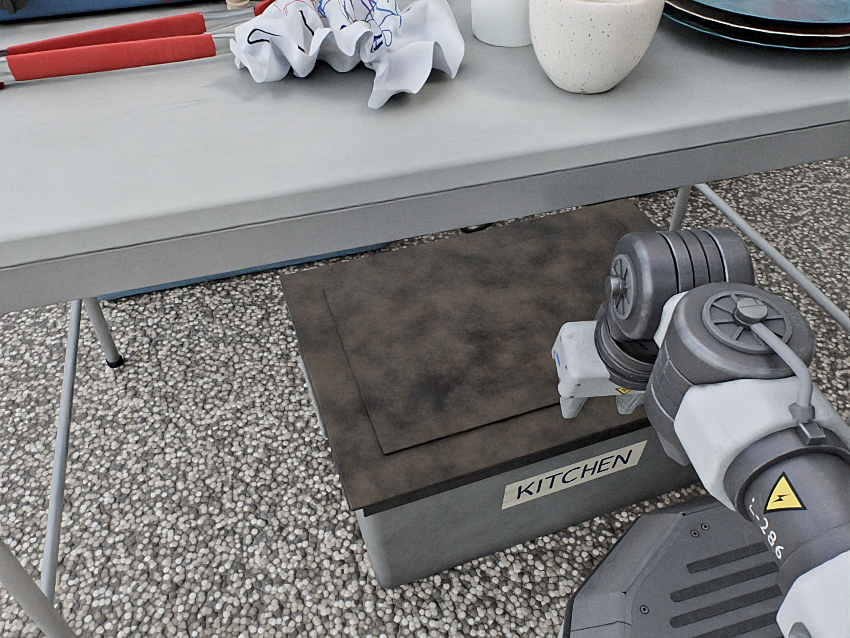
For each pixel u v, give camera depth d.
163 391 1.201
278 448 1.113
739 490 0.325
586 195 0.480
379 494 0.737
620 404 0.636
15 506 1.040
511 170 0.444
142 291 1.361
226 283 1.407
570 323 0.530
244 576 0.959
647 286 0.410
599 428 0.798
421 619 0.914
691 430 0.356
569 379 0.522
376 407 0.817
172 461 1.097
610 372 0.511
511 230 1.073
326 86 0.503
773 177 1.678
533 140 0.445
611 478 0.932
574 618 0.724
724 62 0.528
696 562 0.703
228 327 1.315
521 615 0.917
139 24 0.530
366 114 0.472
